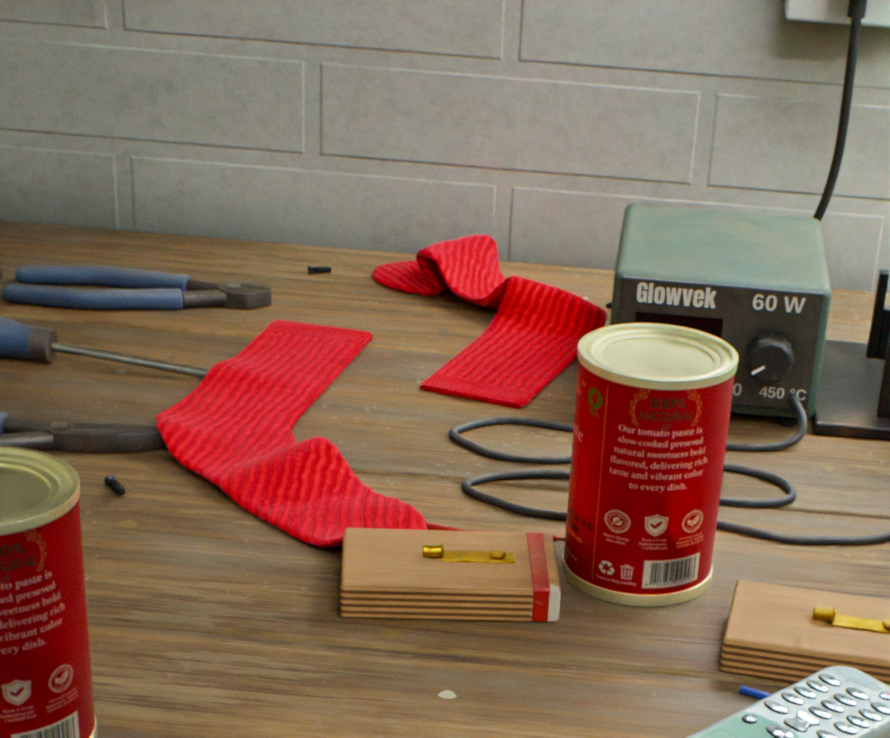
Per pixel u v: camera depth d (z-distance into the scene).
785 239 1.128
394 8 1.256
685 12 1.242
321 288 1.264
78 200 1.341
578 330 1.205
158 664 0.838
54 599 0.723
